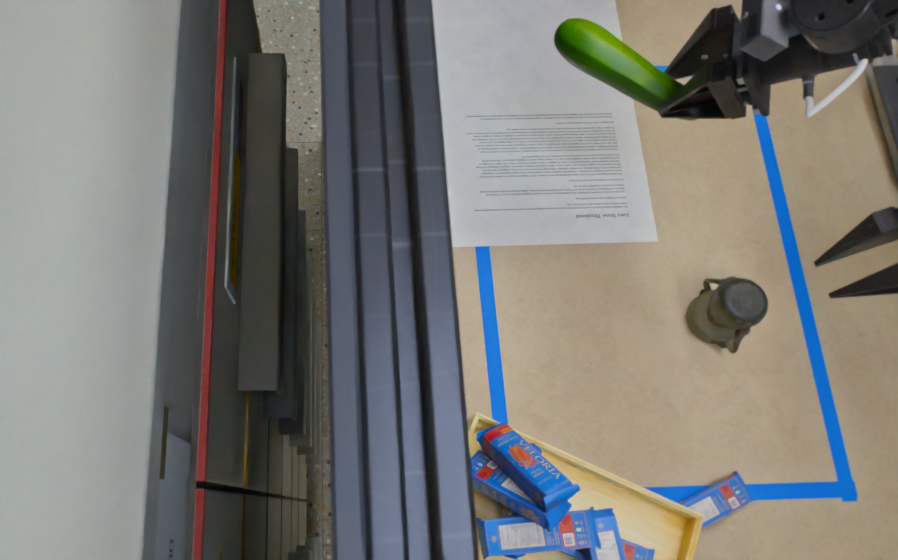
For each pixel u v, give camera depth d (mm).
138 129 332
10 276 308
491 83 1052
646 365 929
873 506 884
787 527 873
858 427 914
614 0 1106
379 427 131
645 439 900
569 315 947
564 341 935
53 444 287
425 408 135
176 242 357
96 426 290
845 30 582
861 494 888
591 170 1013
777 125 1047
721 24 717
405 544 125
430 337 136
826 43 608
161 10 353
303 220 962
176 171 342
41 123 331
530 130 1030
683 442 900
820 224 1000
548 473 665
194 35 408
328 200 145
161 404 308
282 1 2016
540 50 1073
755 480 889
